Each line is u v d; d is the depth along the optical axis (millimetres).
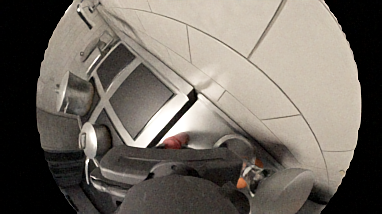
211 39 107
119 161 82
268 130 179
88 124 271
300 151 121
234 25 71
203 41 121
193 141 360
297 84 64
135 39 389
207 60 154
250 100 154
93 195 812
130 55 462
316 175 92
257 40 67
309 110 66
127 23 255
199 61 176
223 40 96
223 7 60
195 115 382
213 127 371
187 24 109
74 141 715
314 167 94
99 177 51
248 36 71
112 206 833
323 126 54
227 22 72
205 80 229
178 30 133
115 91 412
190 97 400
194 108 389
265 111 142
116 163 73
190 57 187
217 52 121
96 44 523
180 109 405
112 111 400
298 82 62
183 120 378
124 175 64
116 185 55
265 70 87
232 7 55
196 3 70
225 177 92
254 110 168
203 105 391
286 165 236
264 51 71
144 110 388
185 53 186
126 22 251
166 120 391
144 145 367
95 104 399
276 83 87
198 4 70
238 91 162
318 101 50
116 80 440
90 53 505
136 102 397
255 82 113
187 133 367
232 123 315
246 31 68
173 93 405
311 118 68
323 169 63
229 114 302
